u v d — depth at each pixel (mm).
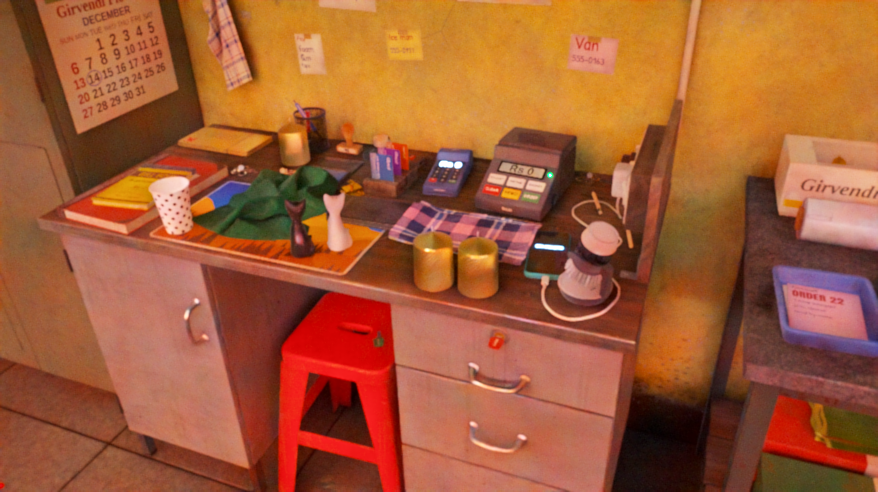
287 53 1729
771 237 1216
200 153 1738
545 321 1088
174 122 1829
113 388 1922
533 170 1410
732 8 1307
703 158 1466
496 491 1364
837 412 1445
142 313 1520
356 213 1394
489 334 1172
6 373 2179
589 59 1452
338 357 1506
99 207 1439
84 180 1588
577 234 1325
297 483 1768
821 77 1307
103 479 1797
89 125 1570
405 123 1699
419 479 1438
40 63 1437
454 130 1658
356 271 1233
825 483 1309
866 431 1397
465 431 1313
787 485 1308
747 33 1318
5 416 2011
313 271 1237
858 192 1214
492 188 1409
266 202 1395
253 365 1604
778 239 1210
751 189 1383
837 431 1401
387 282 1199
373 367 1473
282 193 1464
